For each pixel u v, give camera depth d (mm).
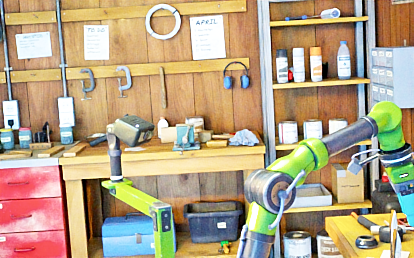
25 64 4084
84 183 4177
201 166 3527
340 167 3948
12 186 3535
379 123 1279
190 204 4078
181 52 4077
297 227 4217
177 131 3462
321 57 3803
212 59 4083
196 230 3888
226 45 4073
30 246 3577
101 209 4153
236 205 4068
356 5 3981
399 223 1990
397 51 2867
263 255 1154
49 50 4069
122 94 4059
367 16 3692
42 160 3493
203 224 3882
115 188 1536
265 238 1149
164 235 1306
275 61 4086
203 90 4107
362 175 3857
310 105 4121
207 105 4118
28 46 4067
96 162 3497
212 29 4058
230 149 3491
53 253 3582
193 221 3875
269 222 1153
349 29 4064
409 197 1311
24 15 4025
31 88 4102
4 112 4080
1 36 3975
